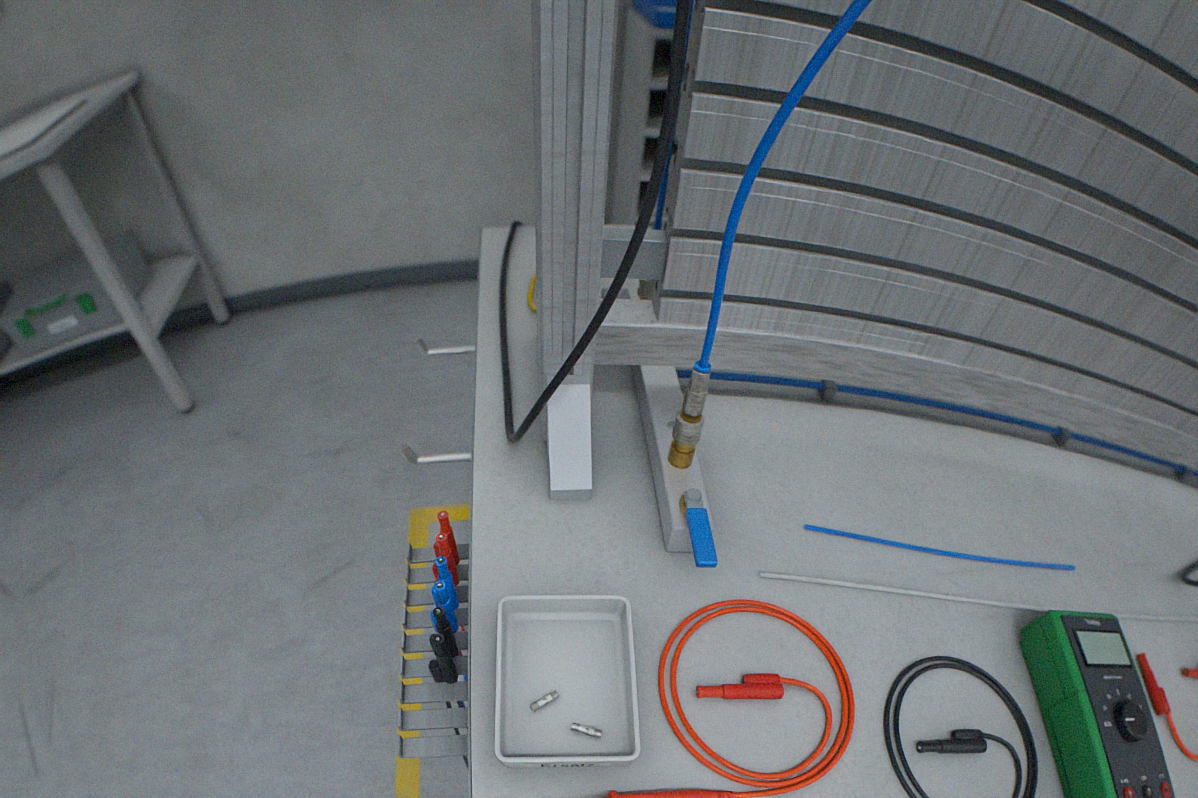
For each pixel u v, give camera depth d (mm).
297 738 1248
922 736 402
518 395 483
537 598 403
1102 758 349
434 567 456
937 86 183
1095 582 445
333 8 783
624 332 385
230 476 1447
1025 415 418
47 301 1127
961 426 490
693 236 316
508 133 1191
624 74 994
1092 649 367
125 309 1133
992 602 429
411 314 1624
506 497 451
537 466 460
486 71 1005
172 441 1497
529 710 402
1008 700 406
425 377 1533
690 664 414
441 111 1109
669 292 362
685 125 237
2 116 763
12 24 544
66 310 1177
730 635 420
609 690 405
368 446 1460
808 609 427
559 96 203
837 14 157
